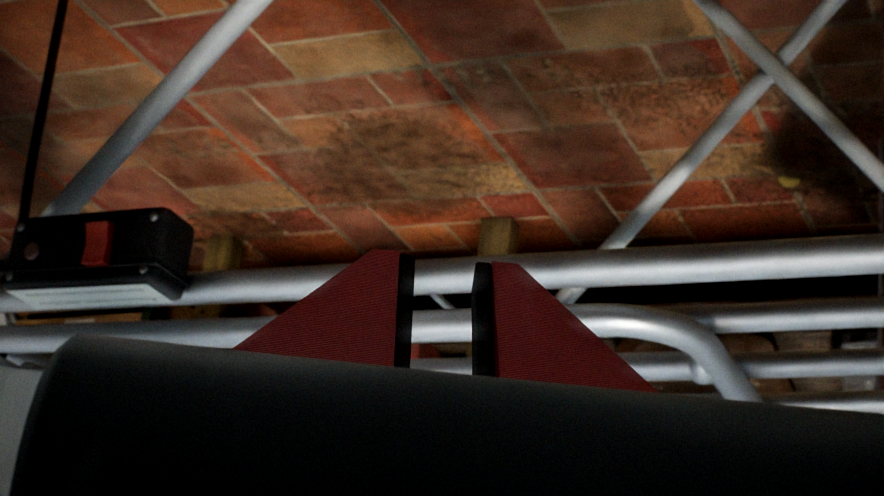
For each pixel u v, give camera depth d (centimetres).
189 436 10.3
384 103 245.8
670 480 10.5
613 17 213.2
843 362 75.8
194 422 10.3
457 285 70.7
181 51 237.0
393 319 17.6
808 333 263.5
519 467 10.4
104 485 10.0
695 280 66.4
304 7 220.5
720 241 280.8
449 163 263.3
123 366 10.8
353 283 18.3
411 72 235.1
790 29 210.5
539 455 10.5
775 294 301.7
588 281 68.1
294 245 307.4
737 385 73.9
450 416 10.7
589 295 314.0
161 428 10.3
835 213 263.6
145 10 226.2
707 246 66.0
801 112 231.3
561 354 17.3
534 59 226.9
